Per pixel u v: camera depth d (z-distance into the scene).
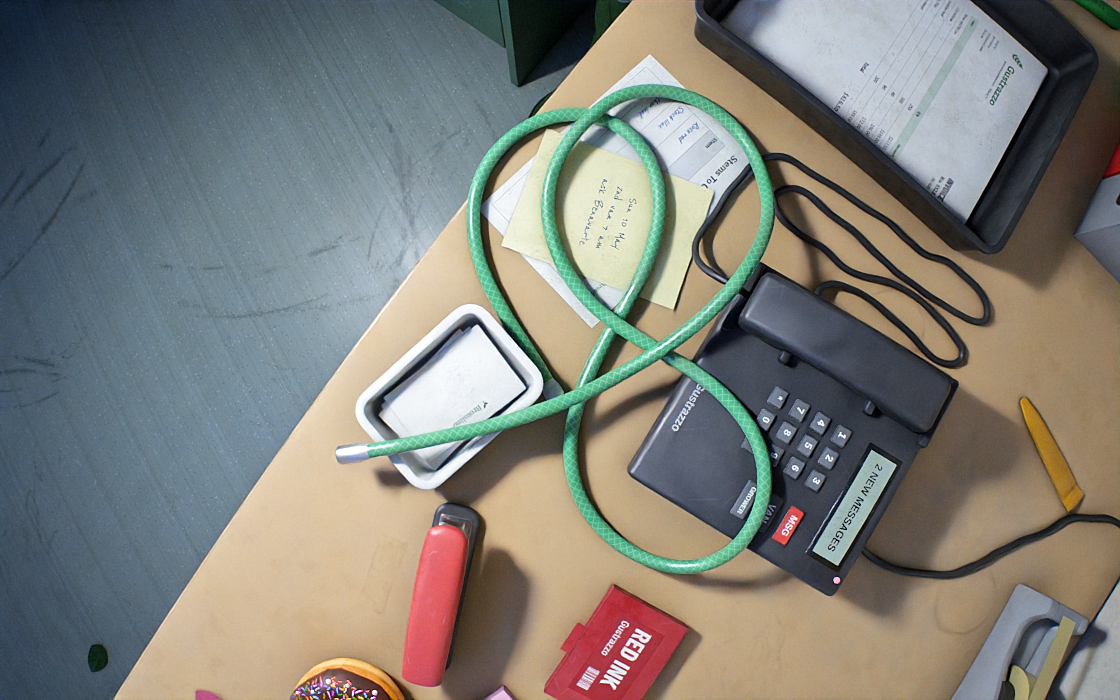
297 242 1.291
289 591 0.541
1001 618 0.541
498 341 0.540
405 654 0.496
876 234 0.557
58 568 1.260
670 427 0.523
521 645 0.542
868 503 0.490
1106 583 0.549
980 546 0.549
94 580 1.261
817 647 0.544
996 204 0.542
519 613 0.543
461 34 1.309
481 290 0.551
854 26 0.555
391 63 1.305
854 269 0.556
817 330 0.479
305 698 0.494
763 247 0.503
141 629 1.259
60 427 1.271
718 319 0.535
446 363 0.533
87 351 1.278
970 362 0.554
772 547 0.498
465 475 0.546
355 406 0.547
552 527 0.545
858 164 0.548
